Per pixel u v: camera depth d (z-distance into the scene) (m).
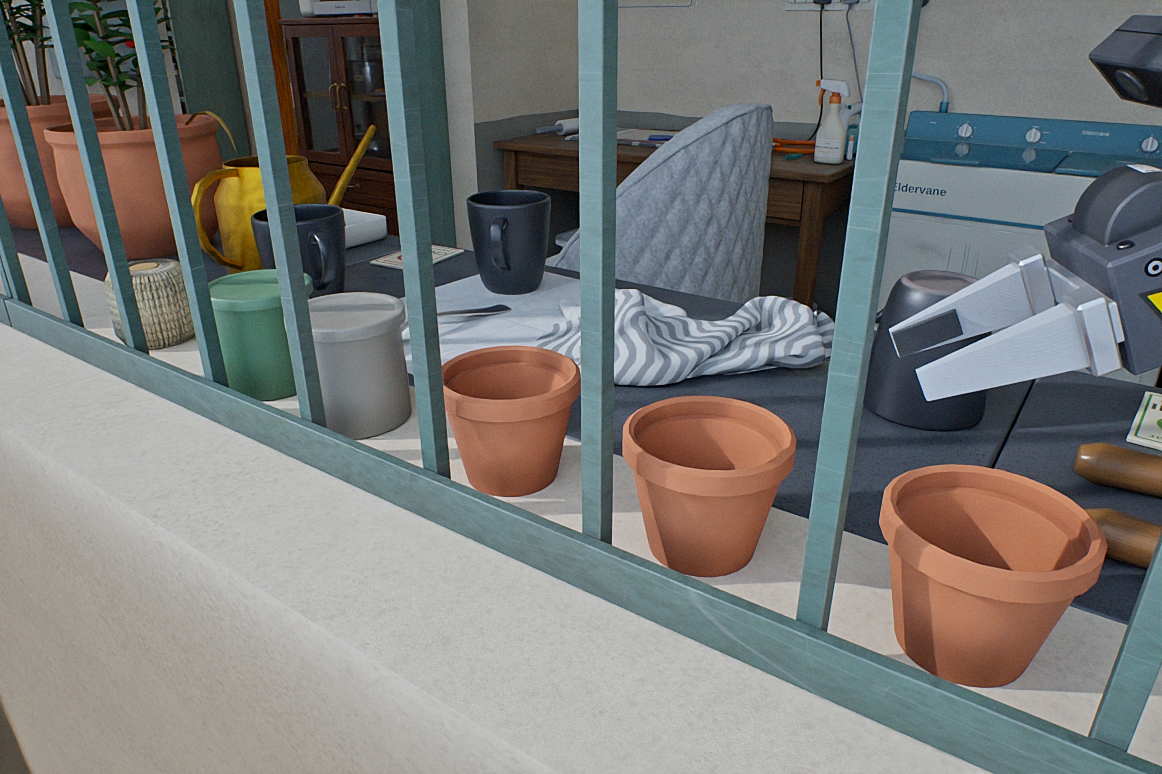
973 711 0.309
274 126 0.461
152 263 0.747
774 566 0.440
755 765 0.322
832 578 0.343
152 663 0.581
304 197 0.874
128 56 0.969
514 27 2.763
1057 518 0.368
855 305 0.291
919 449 0.559
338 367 0.553
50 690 0.819
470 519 0.455
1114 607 0.406
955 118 2.333
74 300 0.719
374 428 0.578
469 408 0.468
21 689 0.910
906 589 0.358
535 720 0.344
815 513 0.330
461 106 2.720
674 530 0.419
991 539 0.390
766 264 2.928
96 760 0.805
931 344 0.403
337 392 0.561
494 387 0.541
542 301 0.857
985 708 0.307
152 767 0.684
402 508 0.496
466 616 0.405
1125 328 0.335
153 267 0.735
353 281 0.931
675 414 0.467
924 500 0.389
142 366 0.641
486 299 0.864
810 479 0.523
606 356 0.372
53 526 0.610
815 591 0.344
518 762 0.334
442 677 0.367
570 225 3.304
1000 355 0.348
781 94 2.684
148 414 0.617
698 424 0.467
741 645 0.368
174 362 0.712
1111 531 0.431
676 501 0.406
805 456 0.551
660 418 0.463
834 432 0.313
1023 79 2.266
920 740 0.328
